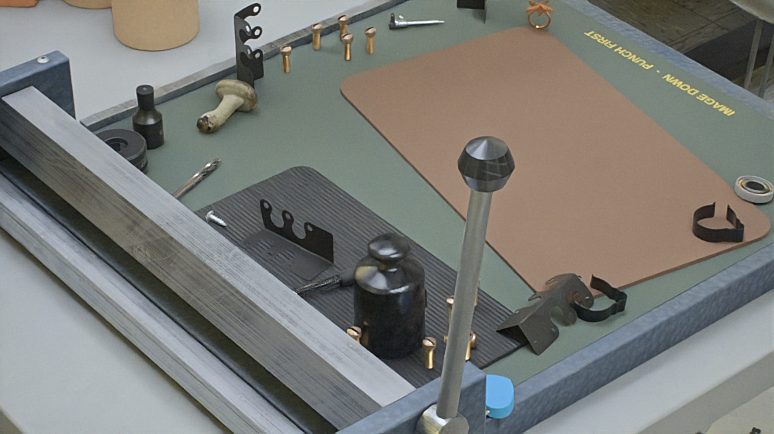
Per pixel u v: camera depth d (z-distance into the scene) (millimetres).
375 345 1492
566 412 1504
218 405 1476
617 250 1603
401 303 1469
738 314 1596
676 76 1815
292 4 1986
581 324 1535
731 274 1584
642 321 1538
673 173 1687
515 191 1668
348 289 1564
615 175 1686
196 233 1533
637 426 1492
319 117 1765
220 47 1922
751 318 1592
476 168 1247
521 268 1585
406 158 1708
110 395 1522
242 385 1482
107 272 1591
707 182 1677
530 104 1773
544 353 1508
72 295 1620
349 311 1543
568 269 1583
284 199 1660
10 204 1654
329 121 1760
